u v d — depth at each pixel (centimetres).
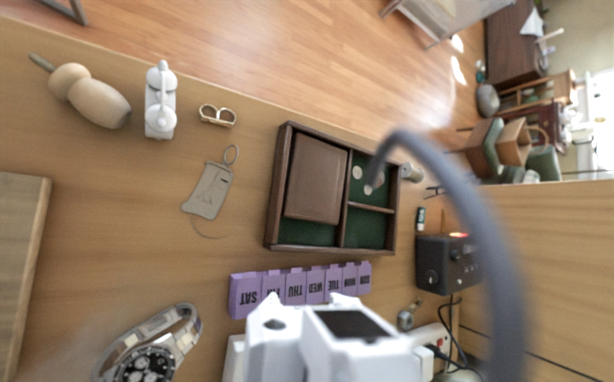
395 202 41.6
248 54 116.6
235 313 26.1
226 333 27.7
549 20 255.9
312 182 32.0
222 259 27.9
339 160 34.9
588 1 230.5
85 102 19.1
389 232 41.6
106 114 19.9
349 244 37.7
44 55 20.2
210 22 107.2
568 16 242.6
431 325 48.9
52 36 20.5
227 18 111.5
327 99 142.5
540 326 49.9
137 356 16.9
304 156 31.6
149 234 24.1
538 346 49.8
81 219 21.2
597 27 223.6
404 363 6.9
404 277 46.0
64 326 20.3
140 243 23.6
